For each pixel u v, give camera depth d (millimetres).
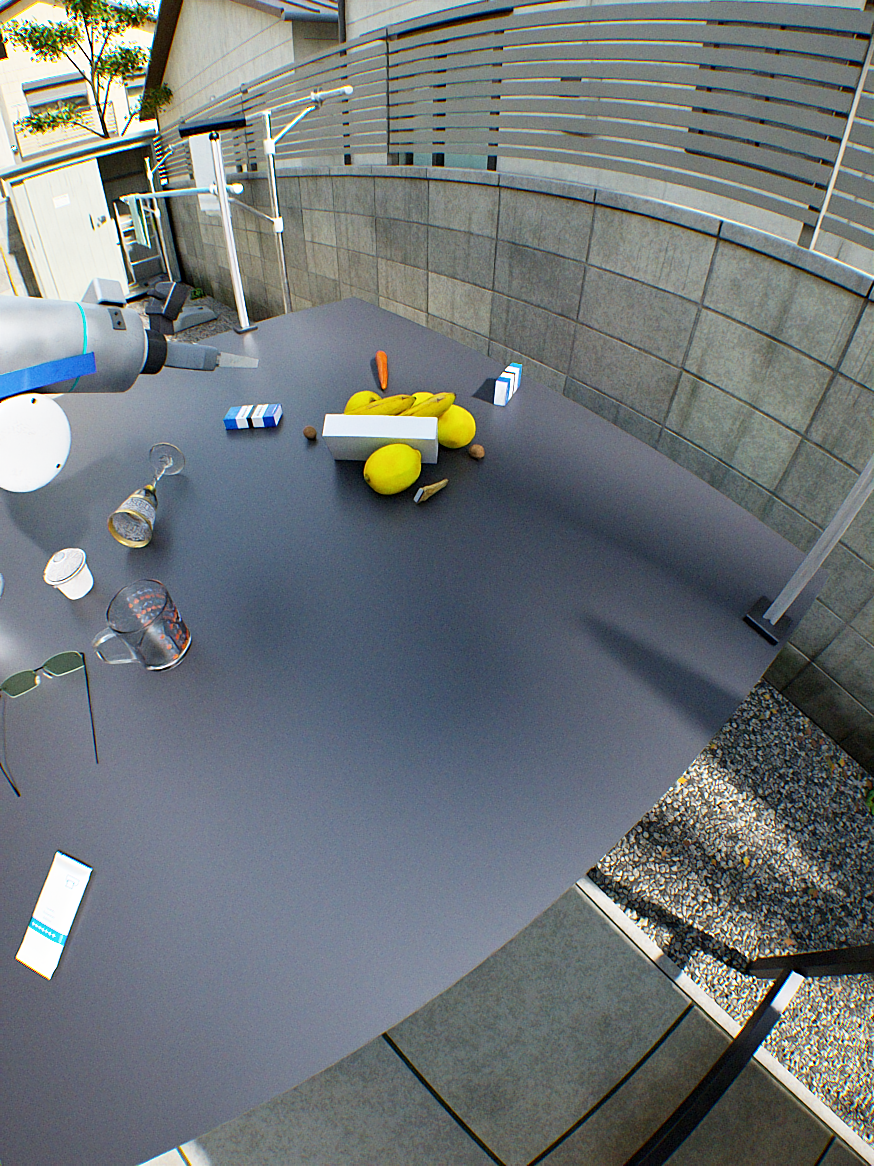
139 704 511
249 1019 313
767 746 1336
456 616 608
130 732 487
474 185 1413
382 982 345
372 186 1785
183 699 520
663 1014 866
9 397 334
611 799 458
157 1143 225
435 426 733
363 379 1030
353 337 1205
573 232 1257
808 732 1352
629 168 1022
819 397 961
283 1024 314
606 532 715
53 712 494
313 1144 669
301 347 1166
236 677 542
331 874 407
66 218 3399
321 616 604
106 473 812
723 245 947
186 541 689
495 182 1332
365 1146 676
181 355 478
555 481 793
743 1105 680
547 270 1413
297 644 575
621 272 1219
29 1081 234
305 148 2003
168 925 360
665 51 732
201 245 3849
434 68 1216
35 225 3243
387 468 711
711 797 1241
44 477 393
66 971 312
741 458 1232
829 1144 566
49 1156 194
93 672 535
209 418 930
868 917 939
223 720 506
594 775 475
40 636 565
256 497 755
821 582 660
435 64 1202
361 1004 331
